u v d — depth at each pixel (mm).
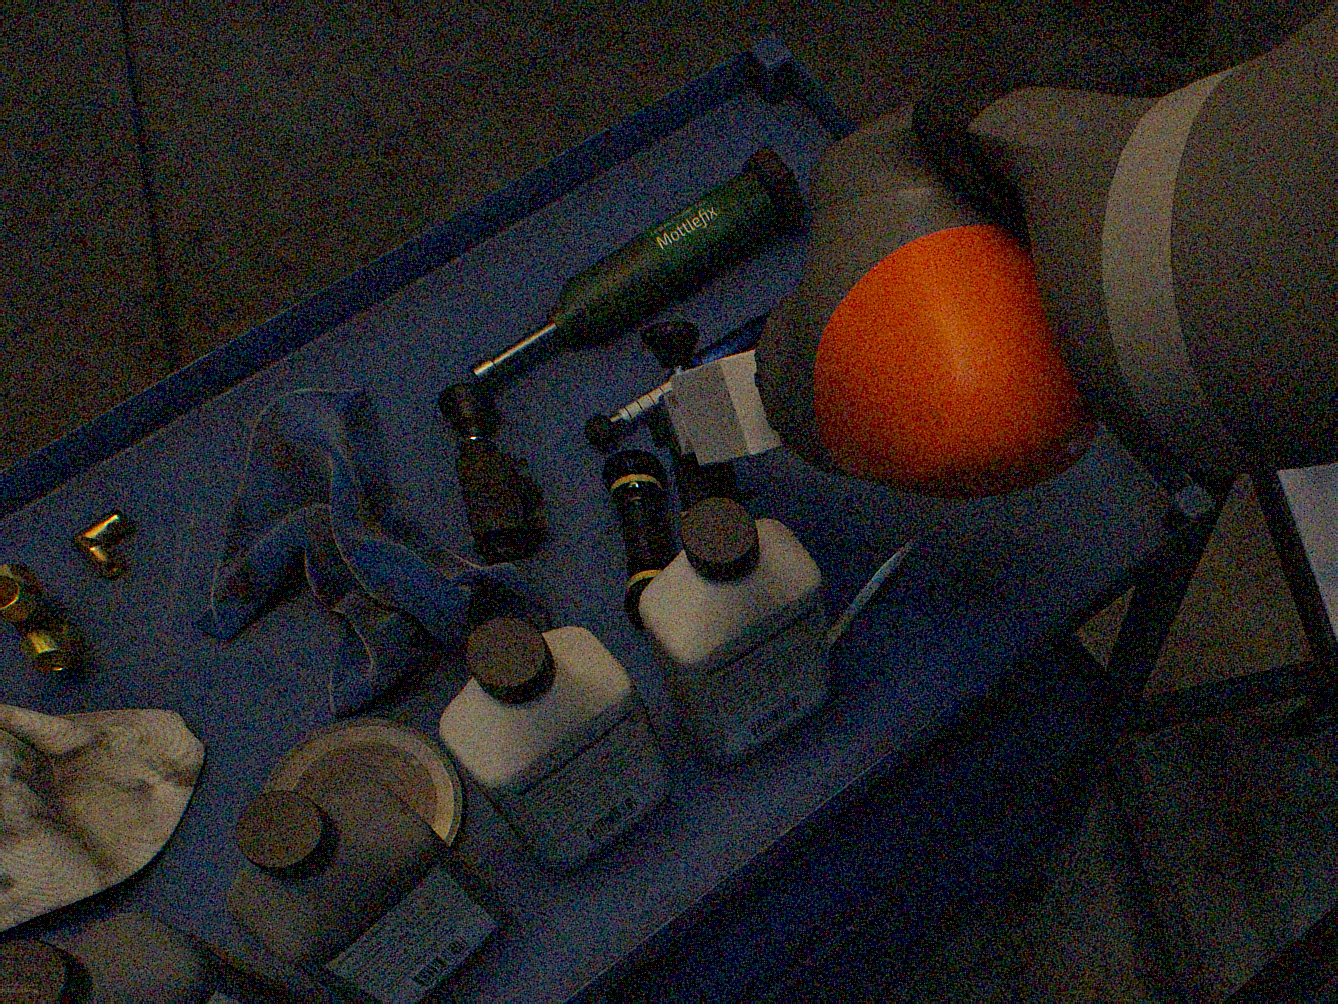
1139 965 1840
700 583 750
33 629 848
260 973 818
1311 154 409
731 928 1250
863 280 581
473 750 736
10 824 814
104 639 896
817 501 992
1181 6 2260
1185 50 2239
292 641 913
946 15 2189
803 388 644
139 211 1910
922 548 994
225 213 1927
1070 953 1831
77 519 913
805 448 699
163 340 1867
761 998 1206
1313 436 479
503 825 902
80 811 860
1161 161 454
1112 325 480
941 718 935
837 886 1273
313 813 664
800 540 982
